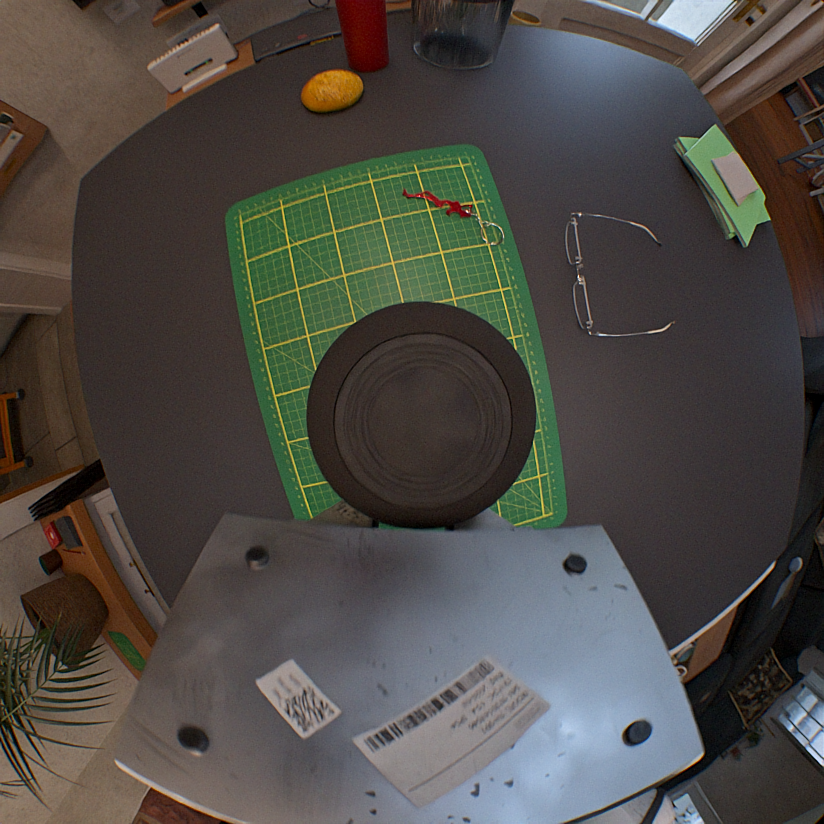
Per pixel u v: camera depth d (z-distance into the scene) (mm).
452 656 55
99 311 331
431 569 76
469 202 318
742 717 646
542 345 339
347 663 52
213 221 320
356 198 317
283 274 327
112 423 350
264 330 335
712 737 692
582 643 54
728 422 349
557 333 337
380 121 306
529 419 100
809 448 665
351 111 303
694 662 858
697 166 274
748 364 338
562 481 355
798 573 810
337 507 122
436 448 100
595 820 86
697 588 386
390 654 55
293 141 308
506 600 67
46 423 1143
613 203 316
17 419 1142
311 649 54
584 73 283
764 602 827
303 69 289
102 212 310
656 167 304
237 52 417
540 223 322
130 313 332
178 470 357
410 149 311
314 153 311
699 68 440
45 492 664
